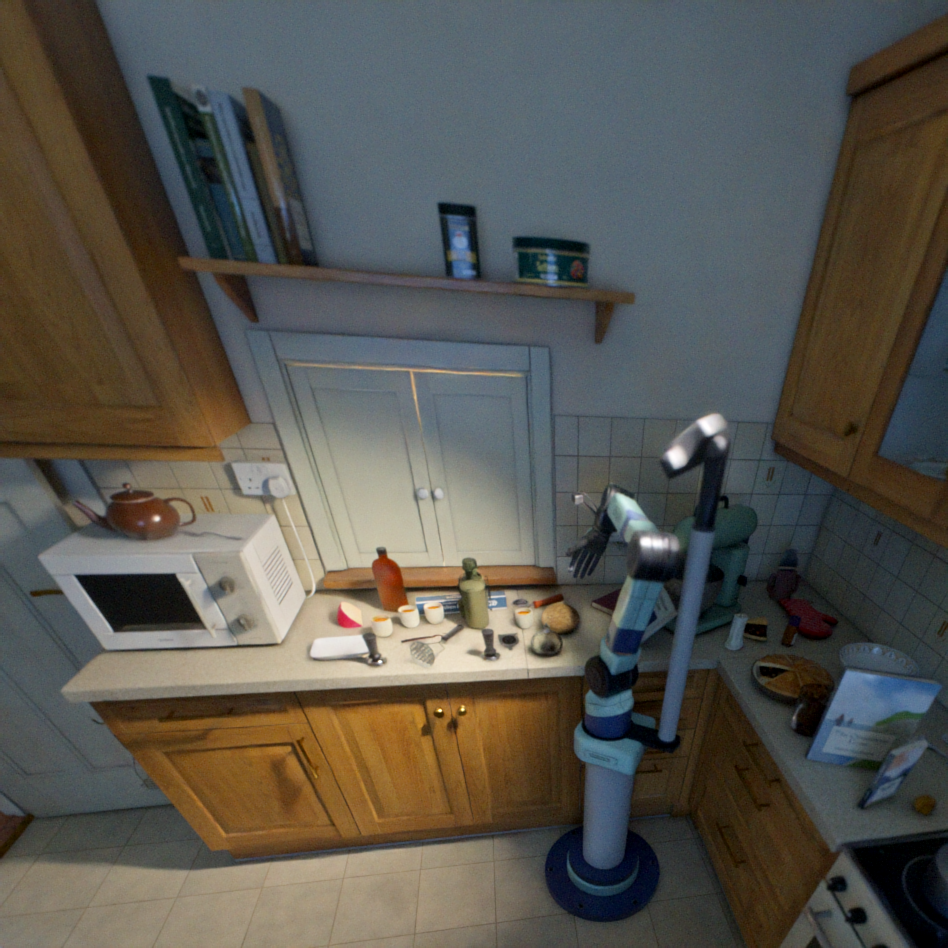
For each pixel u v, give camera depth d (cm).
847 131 128.3
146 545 135.9
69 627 167.7
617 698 143.9
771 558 208.8
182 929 183.5
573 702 172.6
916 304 113.0
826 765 130.1
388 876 204.7
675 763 203.6
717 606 185.1
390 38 108.8
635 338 151.6
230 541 141.1
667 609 158.8
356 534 176.0
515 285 124.9
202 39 104.9
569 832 220.7
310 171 119.1
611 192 130.1
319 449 156.7
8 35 84.5
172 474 153.6
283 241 114.3
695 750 200.2
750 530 167.1
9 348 109.2
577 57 114.8
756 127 126.9
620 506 125.2
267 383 142.6
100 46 100.0
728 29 115.9
